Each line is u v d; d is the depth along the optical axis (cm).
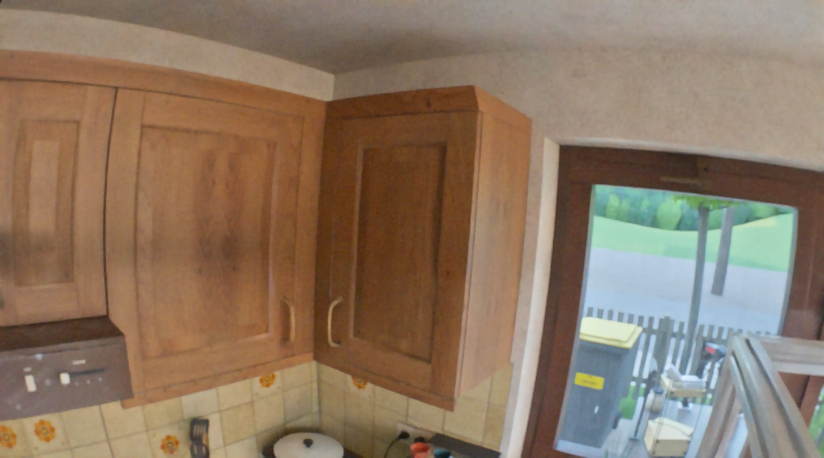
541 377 135.1
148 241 79.8
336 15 102.0
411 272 104.1
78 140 62.5
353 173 113.1
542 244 124.2
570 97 112.6
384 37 118.8
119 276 74.1
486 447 130.5
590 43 104.8
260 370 108.6
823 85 67.9
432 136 99.3
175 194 84.2
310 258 120.7
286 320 115.3
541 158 118.8
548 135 117.1
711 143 91.1
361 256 113.2
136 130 73.5
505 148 105.6
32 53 46.9
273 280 110.4
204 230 91.7
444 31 111.3
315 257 122.3
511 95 122.6
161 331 83.6
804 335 85.0
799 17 51.5
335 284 118.3
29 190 54.4
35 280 57.4
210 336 95.4
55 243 60.7
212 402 129.8
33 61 48.1
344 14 101.4
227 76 123.1
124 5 77.5
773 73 77.5
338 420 168.2
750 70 81.7
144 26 94.1
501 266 110.9
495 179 102.5
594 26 92.9
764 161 90.5
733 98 86.0
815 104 70.7
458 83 132.2
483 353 108.4
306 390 167.5
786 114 76.9
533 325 126.5
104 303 71.1
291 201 112.7
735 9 61.7
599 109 108.2
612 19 86.4
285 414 158.5
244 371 104.1
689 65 92.1
